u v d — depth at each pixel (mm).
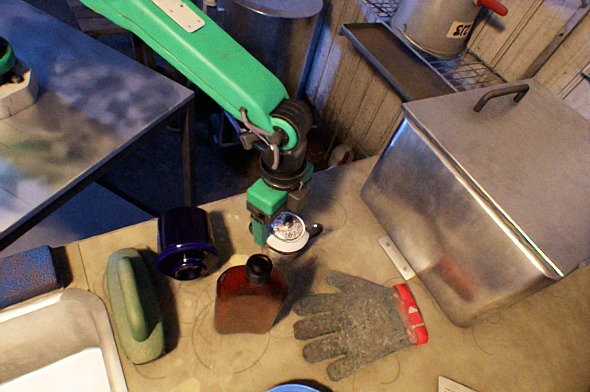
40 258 515
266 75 439
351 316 594
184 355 516
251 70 428
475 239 558
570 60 998
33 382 614
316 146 2187
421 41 1088
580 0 943
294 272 641
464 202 557
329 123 2106
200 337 536
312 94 2177
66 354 642
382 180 712
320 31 1933
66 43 862
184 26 396
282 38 1455
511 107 709
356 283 656
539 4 1022
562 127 711
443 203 594
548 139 667
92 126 727
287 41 1476
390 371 575
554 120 721
